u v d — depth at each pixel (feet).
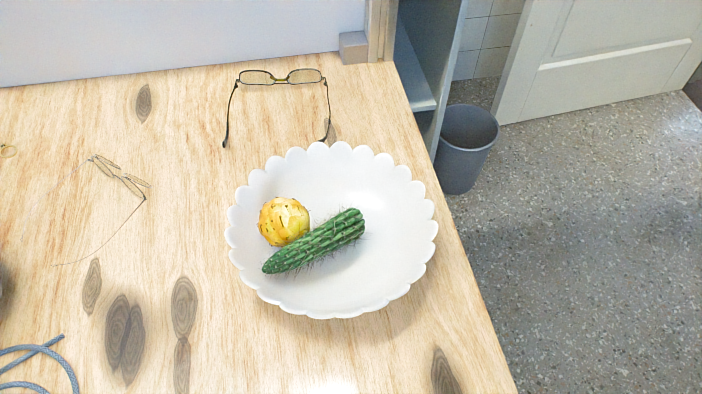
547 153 6.177
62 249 1.911
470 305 1.791
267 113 2.365
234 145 2.241
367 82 2.505
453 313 1.772
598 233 5.481
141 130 2.290
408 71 4.620
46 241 1.931
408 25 4.878
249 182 1.903
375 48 2.523
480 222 5.551
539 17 5.160
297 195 2.013
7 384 1.592
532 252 5.328
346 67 2.573
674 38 6.056
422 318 1.760
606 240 5.428
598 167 6.050
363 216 1.976
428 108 4.376
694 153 6.204
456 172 5.407
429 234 1.778
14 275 1.843
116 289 1.814
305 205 2.003
